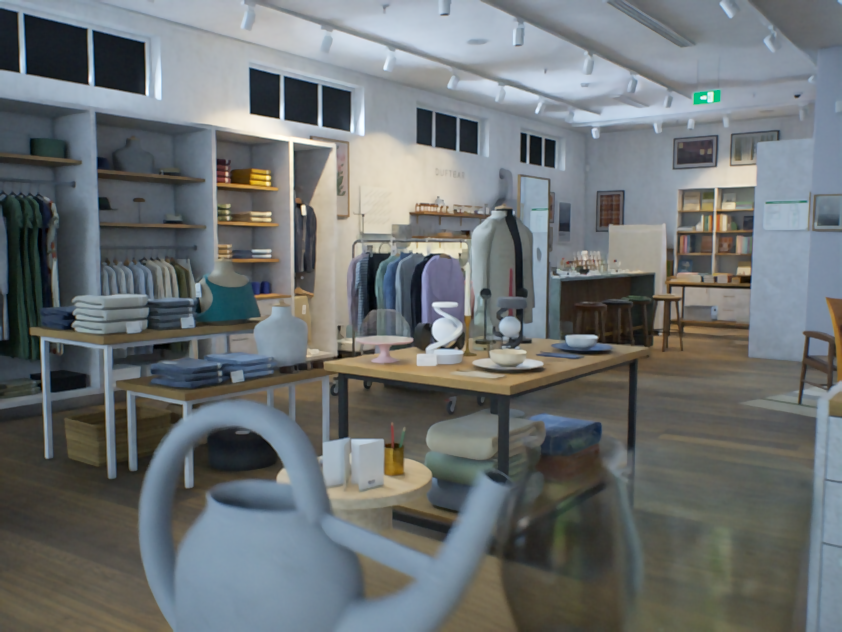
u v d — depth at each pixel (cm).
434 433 299.0
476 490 46.7
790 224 840.4
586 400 626.0
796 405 606.2
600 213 1356.5
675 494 387.8
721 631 65.1
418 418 557.9
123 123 634.7
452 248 1055.3
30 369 605.6
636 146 1312.0
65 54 631.5
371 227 919.0
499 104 1085.2
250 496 58.4
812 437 506.1
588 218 1372.9
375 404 606.9
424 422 545.2
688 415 571.3
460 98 1042.6
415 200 985.8
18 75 587.8
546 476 334.7
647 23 684.1
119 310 408.7
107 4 641.4
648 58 818.9
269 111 806.3
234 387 406.8
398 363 308.9
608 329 942.7
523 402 617.0
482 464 288.6
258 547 51.1
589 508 366.5
